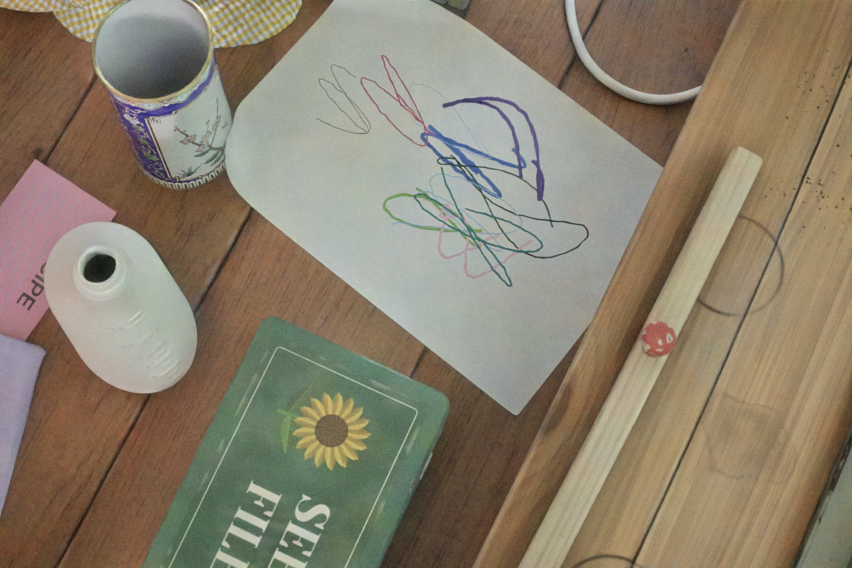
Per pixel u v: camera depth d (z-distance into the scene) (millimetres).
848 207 964
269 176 1047
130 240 889
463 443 994
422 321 1018
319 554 896
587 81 1074
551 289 1027
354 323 1017
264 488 907
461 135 1059
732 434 917
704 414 921
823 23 1004
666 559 894
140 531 972
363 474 911
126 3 915
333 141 1056
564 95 1066
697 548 896
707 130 978
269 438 916
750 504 904
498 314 1021
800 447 916
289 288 1023
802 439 917
